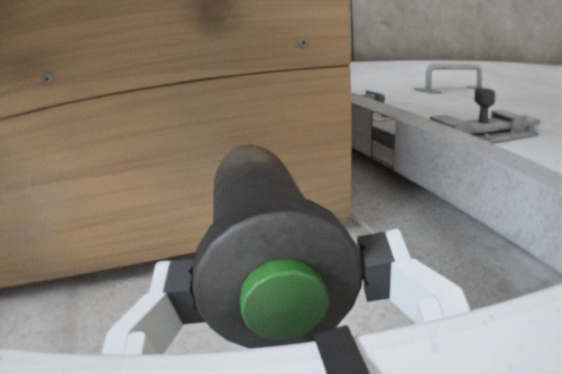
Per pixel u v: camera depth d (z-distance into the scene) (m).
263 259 0.117
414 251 0.336
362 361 0.084
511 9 1.391
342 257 0.123
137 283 0.312
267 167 0.174
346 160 0.333
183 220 0.302
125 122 0.261
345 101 0.313
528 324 0.083
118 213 0.282
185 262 0.138
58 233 0.269
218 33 0.262
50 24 0.218
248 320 0.116
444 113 0.567
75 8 0.221
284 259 0.118
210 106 0.279
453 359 0.081
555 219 0.220
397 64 1.150
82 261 0.284
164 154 0.279
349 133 0.325
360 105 0.440
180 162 0.286
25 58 0.219
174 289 0.128
